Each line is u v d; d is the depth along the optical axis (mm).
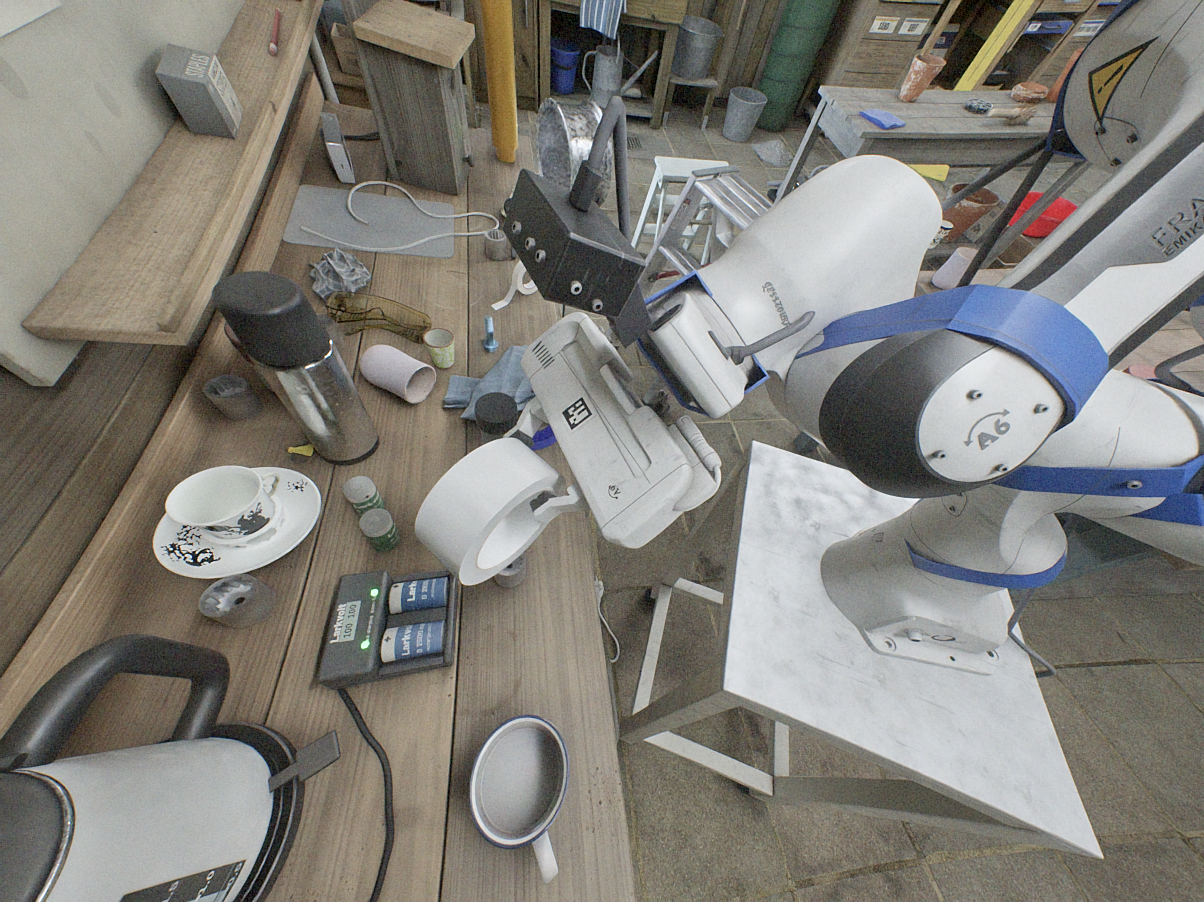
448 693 524
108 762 337
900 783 756
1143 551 1020
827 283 281
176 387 647
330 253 862
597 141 211
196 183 610
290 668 519
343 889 439
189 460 634
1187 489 370
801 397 308
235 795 398
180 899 355
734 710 1370
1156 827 1421
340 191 1045
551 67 3517
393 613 537
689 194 1702
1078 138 313
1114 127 282
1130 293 228
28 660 464
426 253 977
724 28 3826
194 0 769
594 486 308
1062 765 595
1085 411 379
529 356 386
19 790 293
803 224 278
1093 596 1518
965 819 648
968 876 1270
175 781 358
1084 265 224
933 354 230
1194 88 239
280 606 552
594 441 323
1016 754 591
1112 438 375
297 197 1004
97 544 522
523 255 225
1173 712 1612
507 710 522
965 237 2803
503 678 539
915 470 242
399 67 950
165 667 389
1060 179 2439
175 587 552
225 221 571
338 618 504
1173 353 1301
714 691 597
